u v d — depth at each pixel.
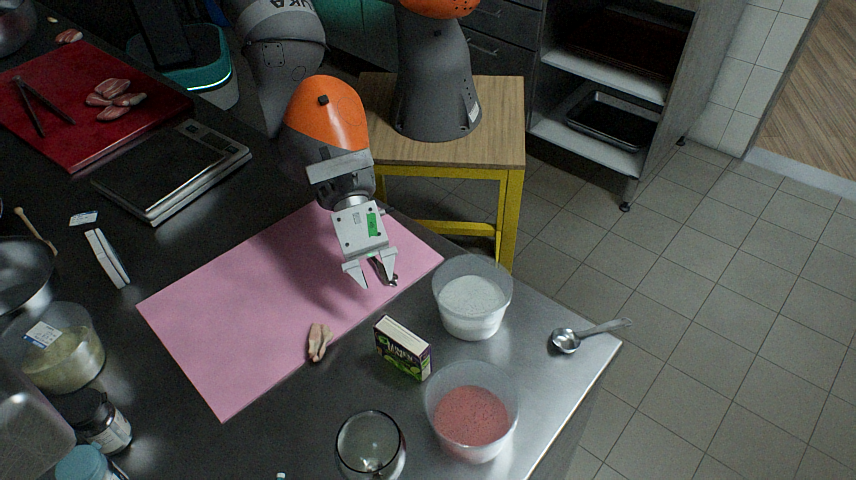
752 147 2.481
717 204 2.277
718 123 2.423
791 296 1.976
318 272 0.979
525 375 0.843
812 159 2.436
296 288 0.957
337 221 0.864
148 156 1.138
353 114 0.900
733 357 1.826
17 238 0.956
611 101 2.426
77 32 1.532
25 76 1.390
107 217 1.088
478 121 1.469
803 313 1.929
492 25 2.153
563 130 2.358
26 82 1.372
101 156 1.202
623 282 2.034
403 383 0.840
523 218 2.257
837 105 2.676
